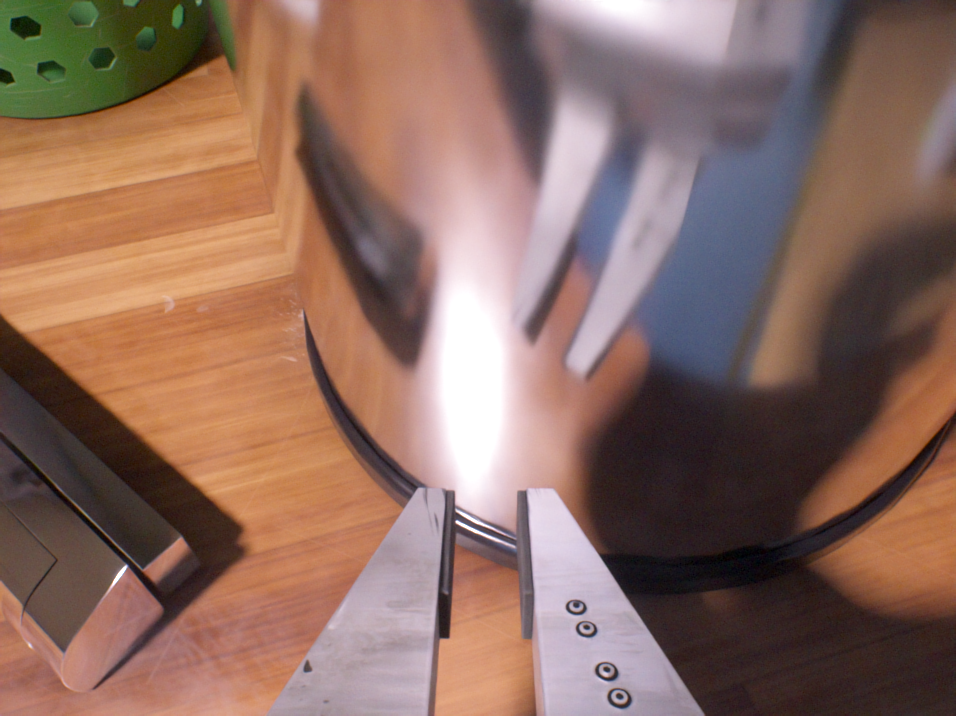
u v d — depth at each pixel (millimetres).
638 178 120
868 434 186
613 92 110
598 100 111
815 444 183
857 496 225
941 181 118
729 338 147
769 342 147
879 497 246
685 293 138
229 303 323
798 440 179
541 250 138
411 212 147
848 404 170
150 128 397
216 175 373
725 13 97
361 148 143
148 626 238
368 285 178
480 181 132
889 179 116
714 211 123
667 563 233
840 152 112
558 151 120
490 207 135
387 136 136
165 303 324
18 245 347
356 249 170
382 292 176
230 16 153
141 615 232
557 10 103
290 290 327
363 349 207
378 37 120
